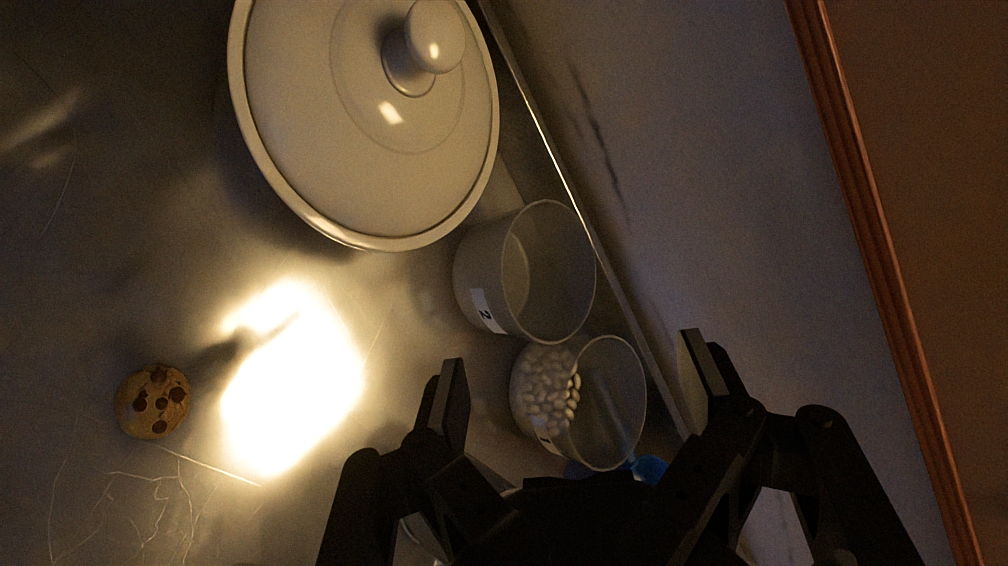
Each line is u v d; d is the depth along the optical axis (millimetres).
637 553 107
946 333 367
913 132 318
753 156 414
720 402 153
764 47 365
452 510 129
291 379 460
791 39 350
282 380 456
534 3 488
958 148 306
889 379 433
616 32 442
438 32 321
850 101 331
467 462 142
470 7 503
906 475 472
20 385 360
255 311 446
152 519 400
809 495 140
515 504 134
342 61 350
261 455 445
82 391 379
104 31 394
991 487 405
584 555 119
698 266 516
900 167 333
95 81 390
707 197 465
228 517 429
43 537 364
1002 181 300
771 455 140
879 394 447
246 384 440
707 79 407
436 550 451
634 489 131
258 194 451
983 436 388
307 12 353
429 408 181
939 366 383
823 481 121
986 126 292
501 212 594
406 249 420
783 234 431
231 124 441
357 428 492
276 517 450
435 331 542
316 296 475
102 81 392
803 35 328
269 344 451
